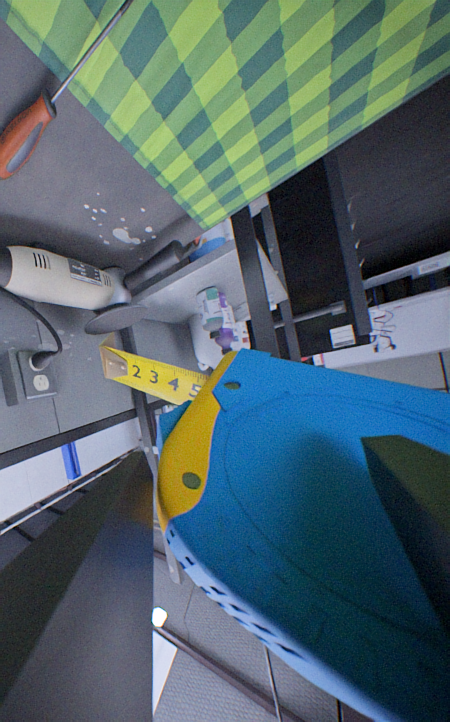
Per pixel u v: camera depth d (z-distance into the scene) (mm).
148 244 422
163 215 356
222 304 705
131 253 439
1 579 53
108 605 51
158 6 156
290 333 1001
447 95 1133
